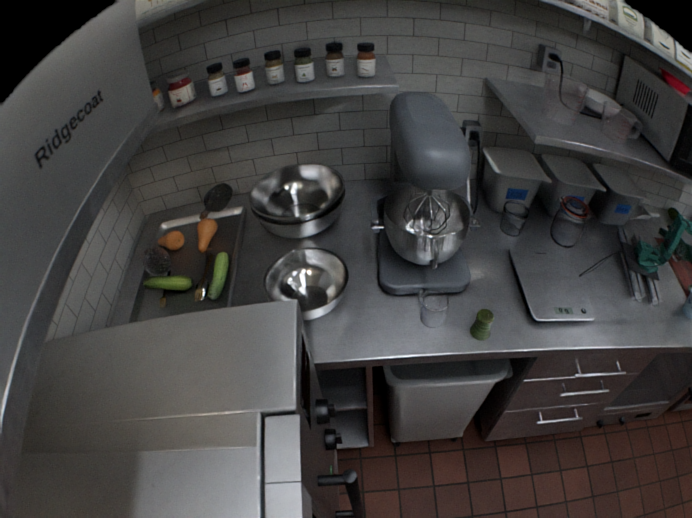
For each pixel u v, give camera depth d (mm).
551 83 937
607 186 1260
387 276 1109
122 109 232
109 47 158
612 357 1162
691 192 1244
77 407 527
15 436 159
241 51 815
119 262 1194
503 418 1545
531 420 1591
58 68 106
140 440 505
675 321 1115
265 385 535
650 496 1757
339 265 1094
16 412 161
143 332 577
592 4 416
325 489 759
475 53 871
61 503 465
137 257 1250
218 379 540
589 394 1407
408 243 977
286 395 529
